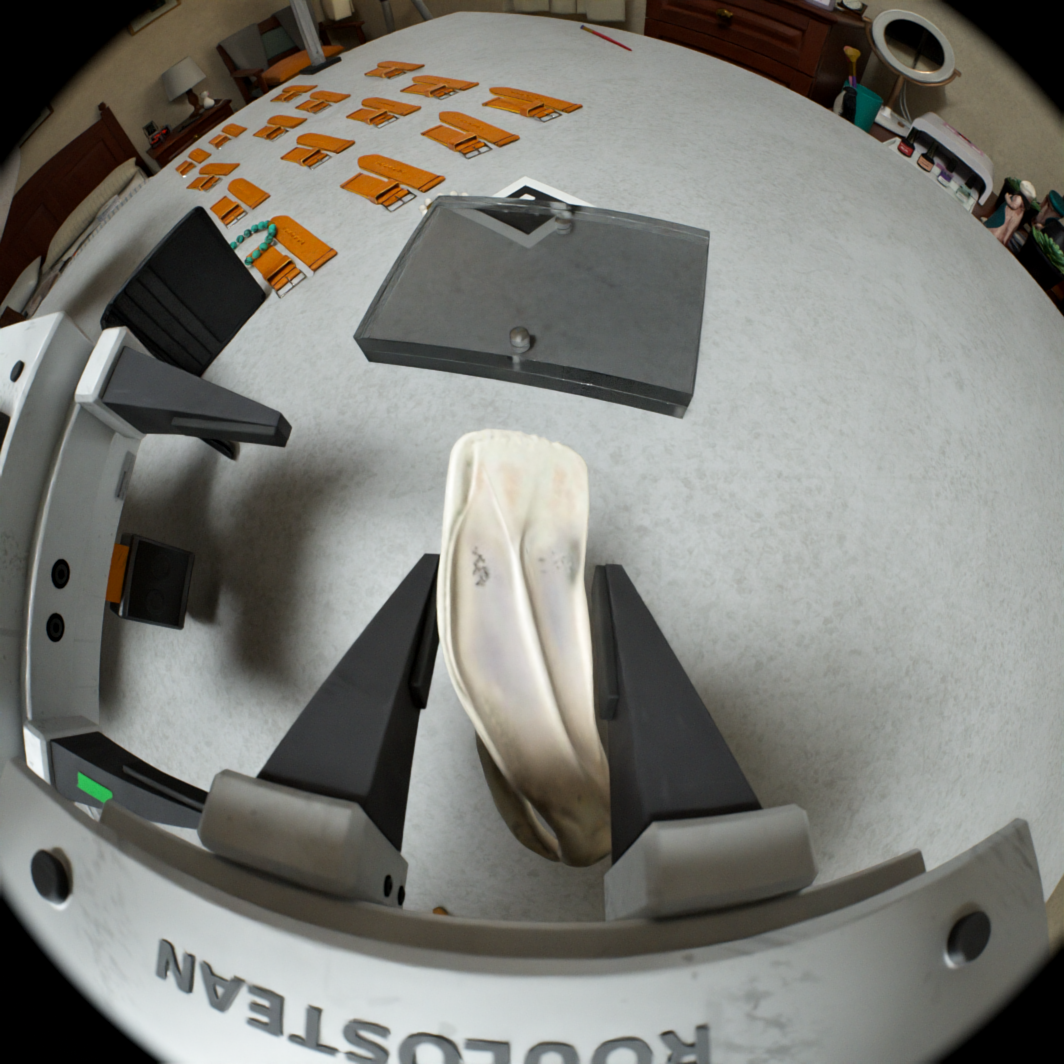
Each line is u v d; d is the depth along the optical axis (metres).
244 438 0.092
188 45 0.740
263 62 1.164
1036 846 0.145
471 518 0.087
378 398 0.245
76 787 0.055
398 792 0.063
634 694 0.068
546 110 0.319
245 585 0.222
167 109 1.030
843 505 0.222
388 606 0.081
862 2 0.302
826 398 0.238
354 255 0.277
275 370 0.255
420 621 0.080
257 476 0.237
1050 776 0.162
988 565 0.209
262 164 0.338
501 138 0.306
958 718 0.188
